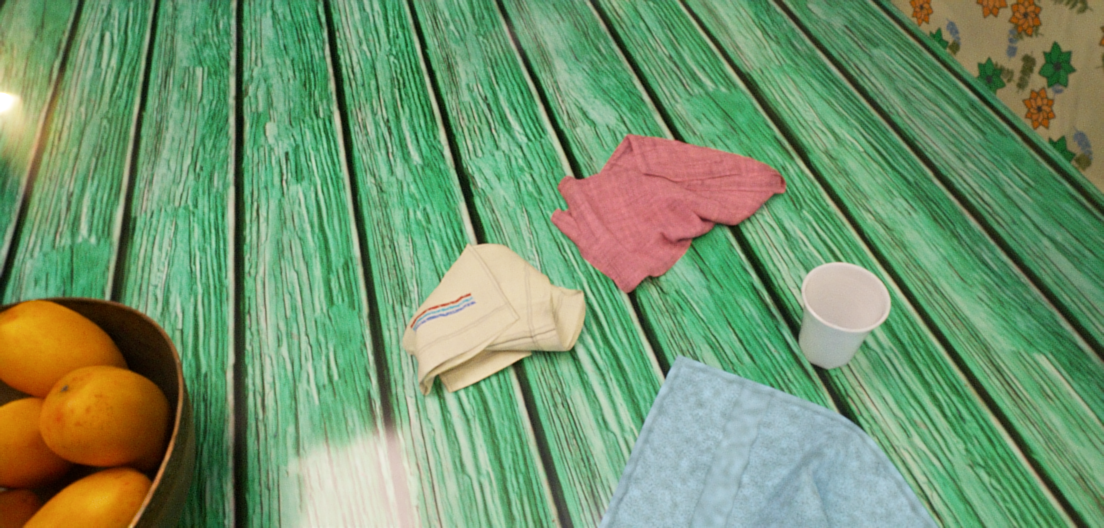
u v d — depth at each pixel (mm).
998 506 543
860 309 618
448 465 586
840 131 823
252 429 615
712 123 842
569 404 617
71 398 489
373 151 838
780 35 950
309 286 713
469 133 851
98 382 502
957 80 874
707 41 948
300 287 713
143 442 529
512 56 946
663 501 554
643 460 577
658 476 568
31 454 510
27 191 824
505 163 814
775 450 577
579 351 650
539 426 605
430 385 621
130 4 1084
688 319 667
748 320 663
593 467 579
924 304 665
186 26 1035
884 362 628
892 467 562
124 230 776
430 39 981
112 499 500
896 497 547
